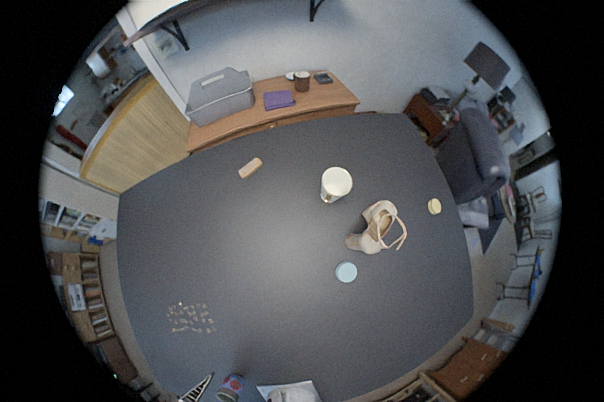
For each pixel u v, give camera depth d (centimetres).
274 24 41.2
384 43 57.3
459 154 56.3
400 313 35.9
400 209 47.8
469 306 31.2
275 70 69.7
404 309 36.3
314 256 43.5
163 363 23.2
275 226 46.3
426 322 33.1
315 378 28.4
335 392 24.9
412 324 33.7
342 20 42.8
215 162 53.8
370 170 52.4
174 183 51.3
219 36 37.9
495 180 33.3
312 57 66.4
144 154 88.5
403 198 49.0
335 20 42.8
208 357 29.5
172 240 44.0
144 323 30.0
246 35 42.9
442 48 49.4
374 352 31.3
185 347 29.7
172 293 37.4
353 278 38.8
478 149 37.8
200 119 55.4
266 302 38.9
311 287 40.5
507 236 104.7
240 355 31.5
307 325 36.4
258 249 44.1
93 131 88.8
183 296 37.5
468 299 32.8
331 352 32.6
